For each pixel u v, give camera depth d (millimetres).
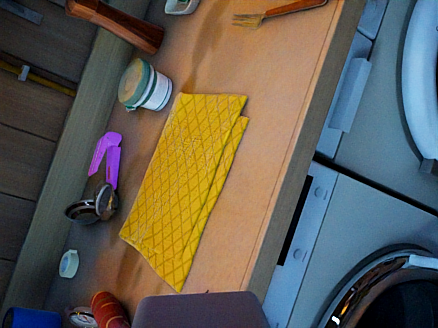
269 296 819
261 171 739
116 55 1204
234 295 136
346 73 855
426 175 1038
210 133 852
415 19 907
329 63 710
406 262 946
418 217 1014
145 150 1034
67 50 1161
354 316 882
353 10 718
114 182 1084
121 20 1064
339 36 711
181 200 861
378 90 913
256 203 728
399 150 975
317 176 832
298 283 851
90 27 1181
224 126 823
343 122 836
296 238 830
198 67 963
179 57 1033
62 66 1161
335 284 909
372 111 914
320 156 868
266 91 782
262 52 819
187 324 116
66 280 1153
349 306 882
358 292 892
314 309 890
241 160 782
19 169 1148
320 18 733
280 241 717
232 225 756
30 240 1167
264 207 713
